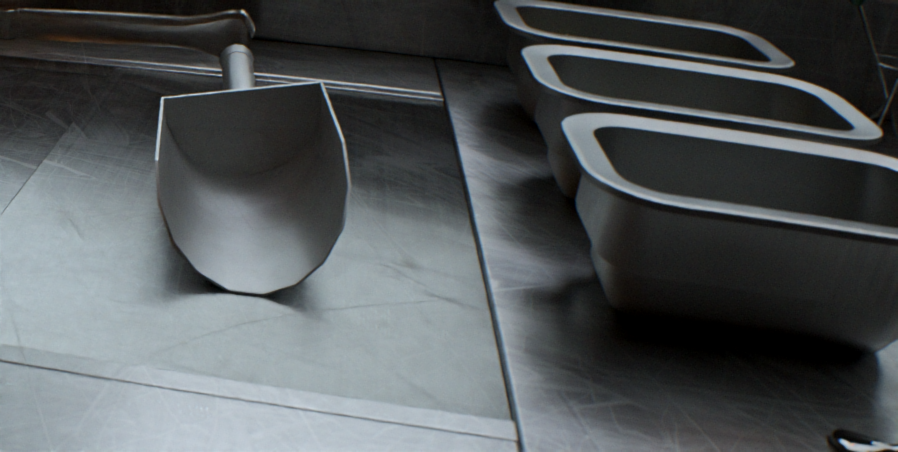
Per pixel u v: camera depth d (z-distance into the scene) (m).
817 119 0.493
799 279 0.360
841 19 0.662
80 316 0.412
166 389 0.362
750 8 0.679
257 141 0.535
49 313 0.413
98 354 0.386
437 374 0.376
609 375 0.370
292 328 0.405
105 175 0.544
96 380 0.366
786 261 0.359
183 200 0.486
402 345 0.394
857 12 0.656
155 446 0.332
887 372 0.369
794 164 0.416
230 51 0.603
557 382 0.366
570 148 0.405
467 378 0.373
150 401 0.355
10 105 0.662
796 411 0.347
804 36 0.675
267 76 0.705
